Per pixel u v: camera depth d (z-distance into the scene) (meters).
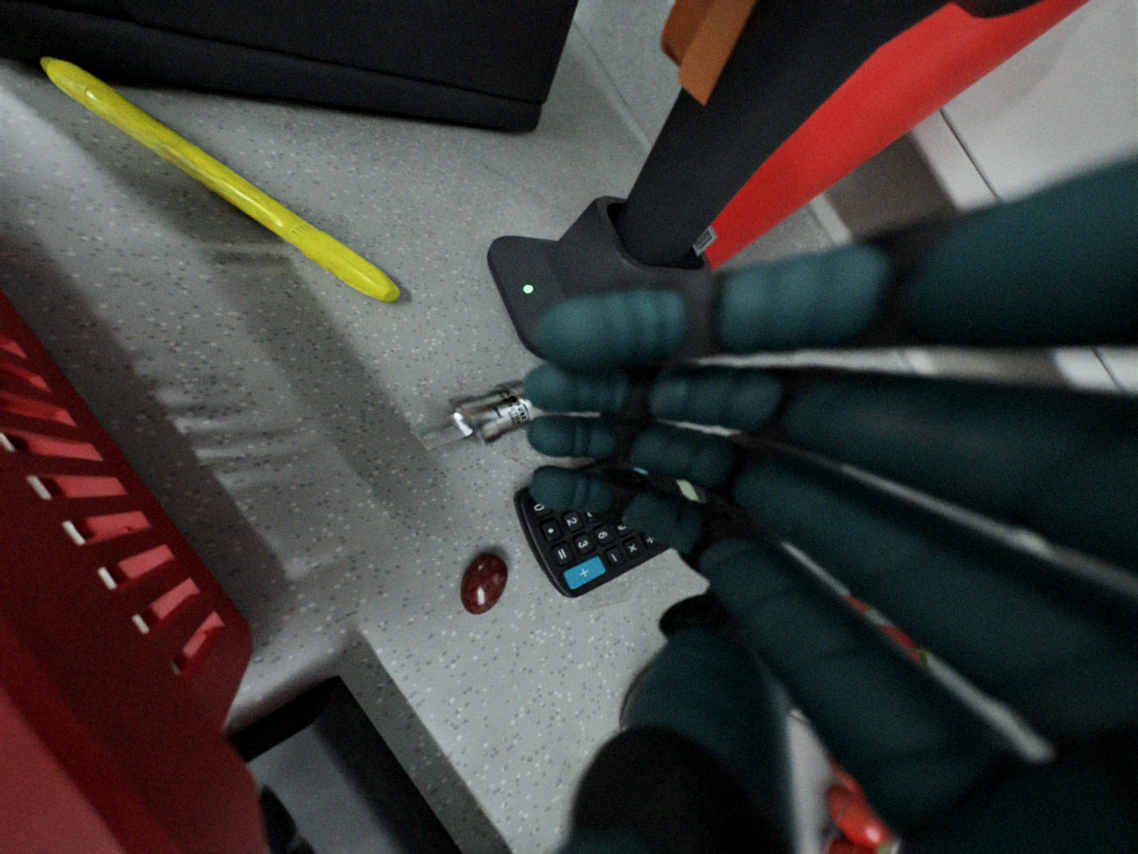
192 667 0.060
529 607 0.119
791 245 0.219
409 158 0.152
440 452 0.120
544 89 0.168
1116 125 0.113
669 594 0.147
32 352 0.076
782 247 0.224
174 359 0.095
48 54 0.096
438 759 0.095
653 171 0.092
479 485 0.123
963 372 0.197
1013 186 0.134
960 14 0.091
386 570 0.103
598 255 0.119
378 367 0.119
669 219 0.102
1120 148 0.114
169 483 0.087
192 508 0.088
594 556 0.123
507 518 0.124
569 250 0.131
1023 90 0.123
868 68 0.106
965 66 0.100
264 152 0.123
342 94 0.134
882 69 0.105
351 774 0.075
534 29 0.141
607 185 0.217
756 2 0.055
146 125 0.098
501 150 0.181
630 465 0.068
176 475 0.088
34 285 0.087
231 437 0.096
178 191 0.107
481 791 0.098
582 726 0.115
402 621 0.101
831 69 0.063
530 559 0.124
